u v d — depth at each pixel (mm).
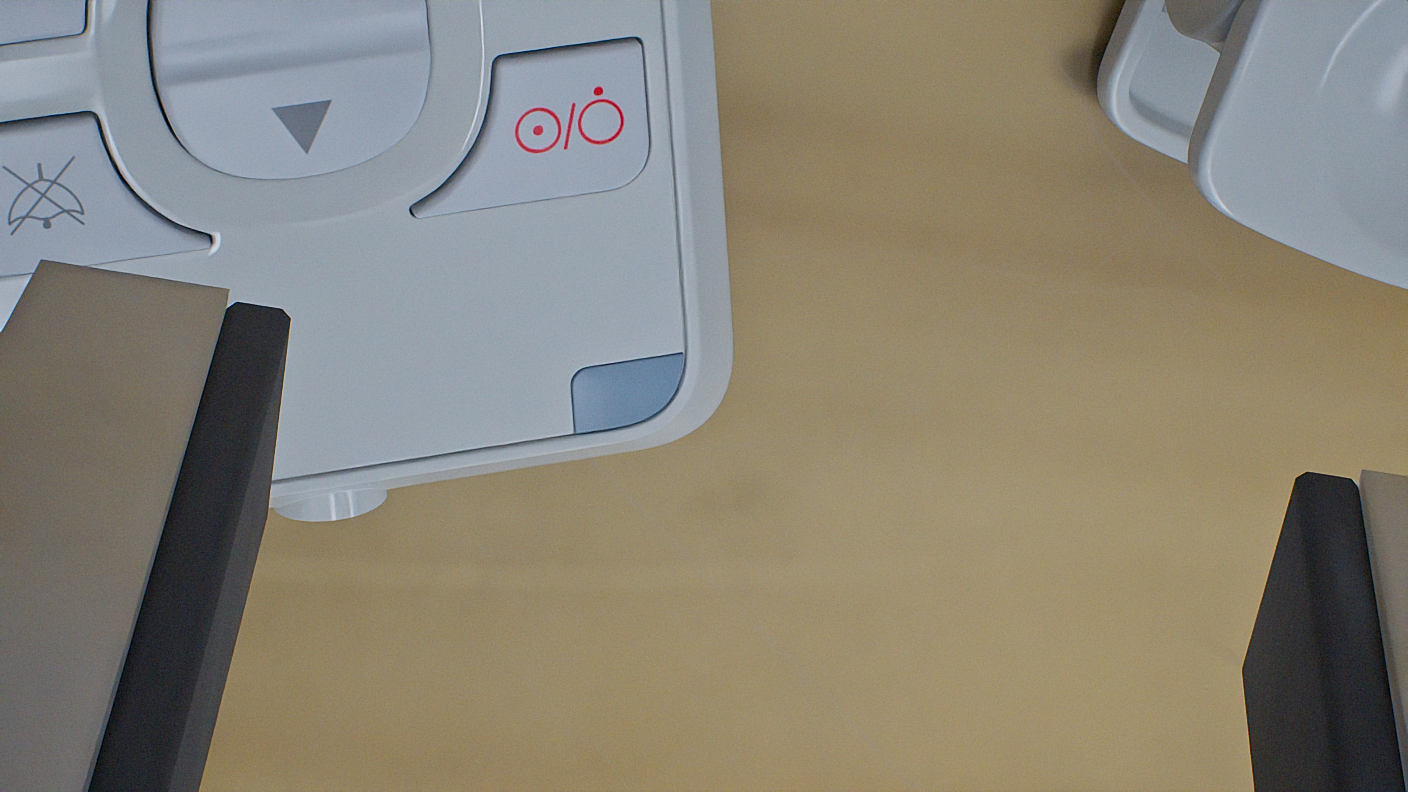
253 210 250
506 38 250
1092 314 300
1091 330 300
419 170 252
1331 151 274
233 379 122
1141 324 301
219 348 124
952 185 294
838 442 298
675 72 253
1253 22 270
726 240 263
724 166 289
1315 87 272
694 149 257
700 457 296
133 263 249
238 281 251
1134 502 306
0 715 106
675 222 258
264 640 292
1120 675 311
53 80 244
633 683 301
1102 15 292
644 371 260
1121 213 298
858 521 301
